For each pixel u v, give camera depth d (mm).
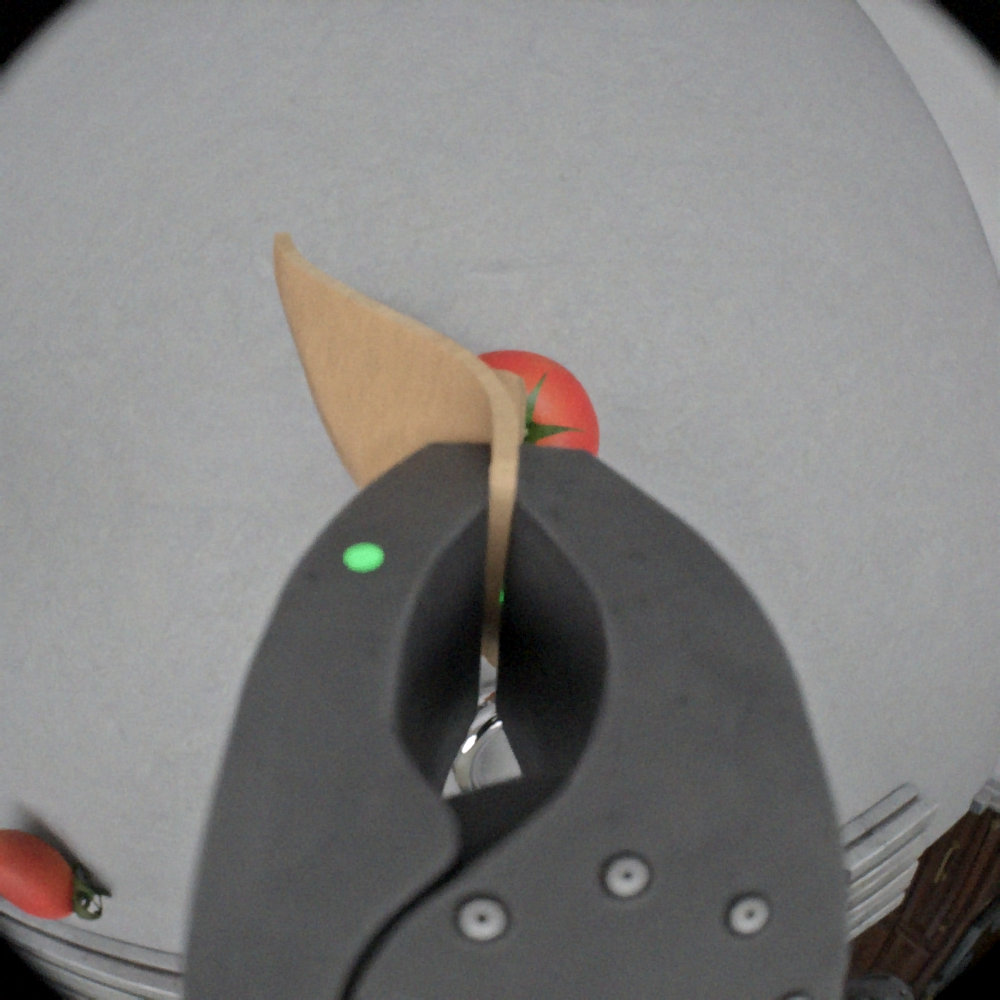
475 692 116
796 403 219
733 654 55
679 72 205
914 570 238
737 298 213
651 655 55
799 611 225
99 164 164
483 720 180
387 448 127
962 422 243
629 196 204
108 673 179
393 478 87
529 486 87
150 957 172
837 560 227
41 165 155
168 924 184
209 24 165
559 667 79
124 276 173
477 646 104
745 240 213
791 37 217
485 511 82
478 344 198
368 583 62
